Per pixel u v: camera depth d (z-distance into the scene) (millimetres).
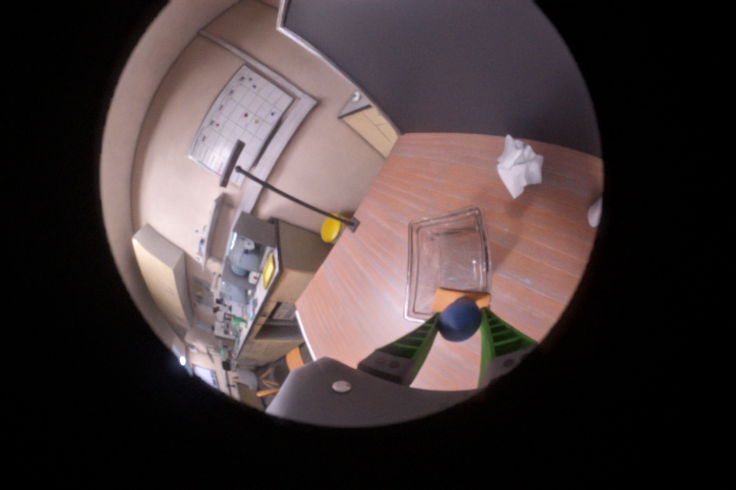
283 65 850
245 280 723
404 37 226
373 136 1208
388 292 337
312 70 981
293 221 1204
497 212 226
